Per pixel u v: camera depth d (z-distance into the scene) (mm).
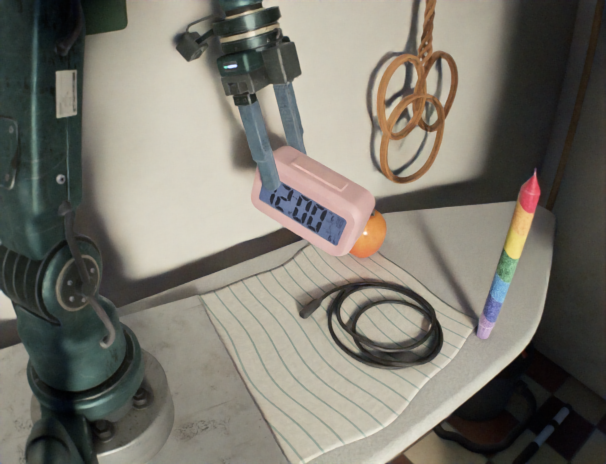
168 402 427
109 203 627
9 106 262
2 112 266
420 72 786
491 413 1367
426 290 657
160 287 747
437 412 479
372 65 803
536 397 1470
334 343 567
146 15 539
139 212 663
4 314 593
